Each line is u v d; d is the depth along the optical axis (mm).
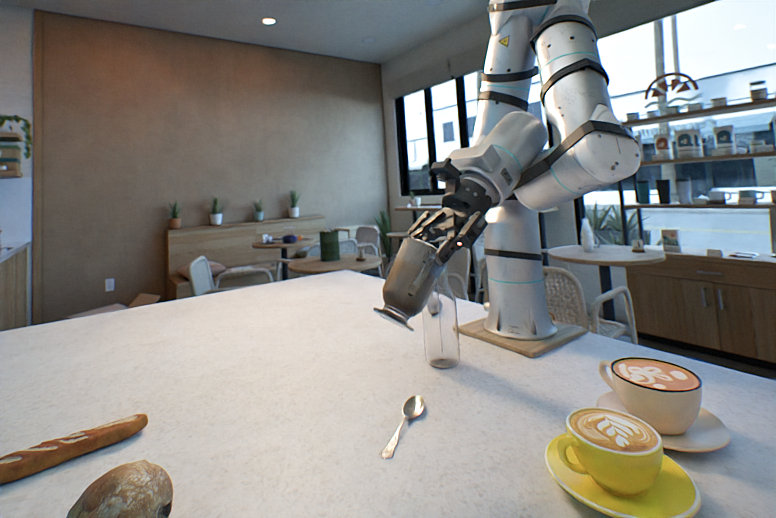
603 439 451
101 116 3966
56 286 3649
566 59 717
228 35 4619
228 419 649
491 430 581
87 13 3900
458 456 529
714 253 2556
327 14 4219
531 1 807
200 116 4484
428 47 5133
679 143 2716
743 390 649
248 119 4784
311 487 488
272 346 951
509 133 743
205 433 613
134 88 4149
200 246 4212
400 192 5642
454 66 4677
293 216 4847
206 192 4442
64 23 3872
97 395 756
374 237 4104
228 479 510
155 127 4223
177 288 3677
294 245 3618
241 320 1165
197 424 639
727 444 523
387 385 731
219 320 1177
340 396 701
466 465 512
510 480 482
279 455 552
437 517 434
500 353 841
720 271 2496
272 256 4629
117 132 4028
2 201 3493
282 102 5046
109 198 3938
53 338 1099
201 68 4540
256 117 4840
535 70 872
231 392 738
